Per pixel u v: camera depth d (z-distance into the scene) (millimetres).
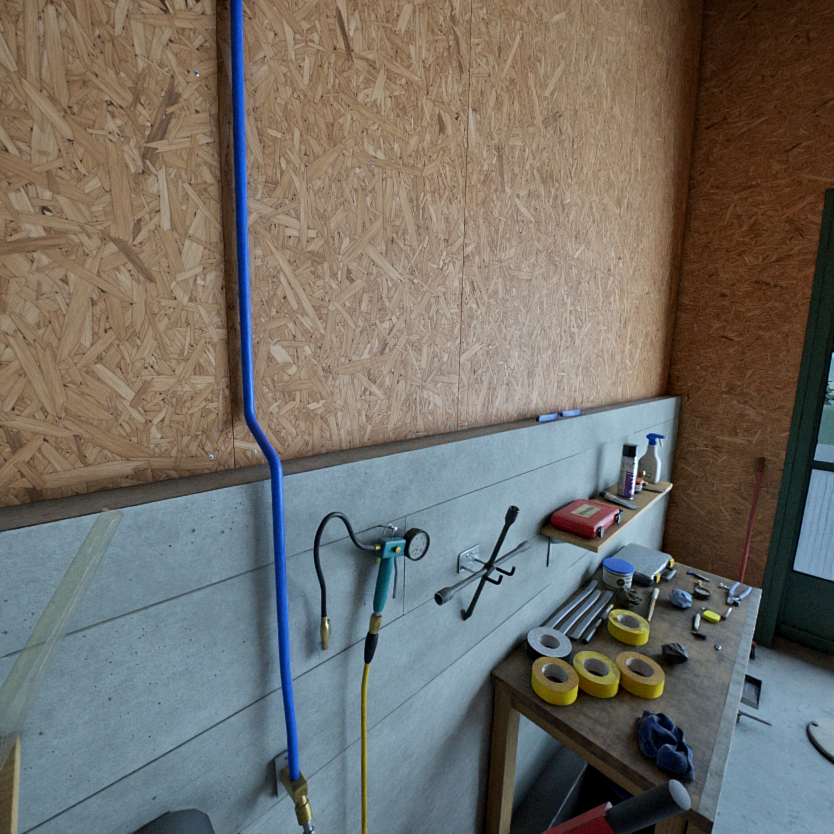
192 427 624
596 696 1135
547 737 1682
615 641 1371
